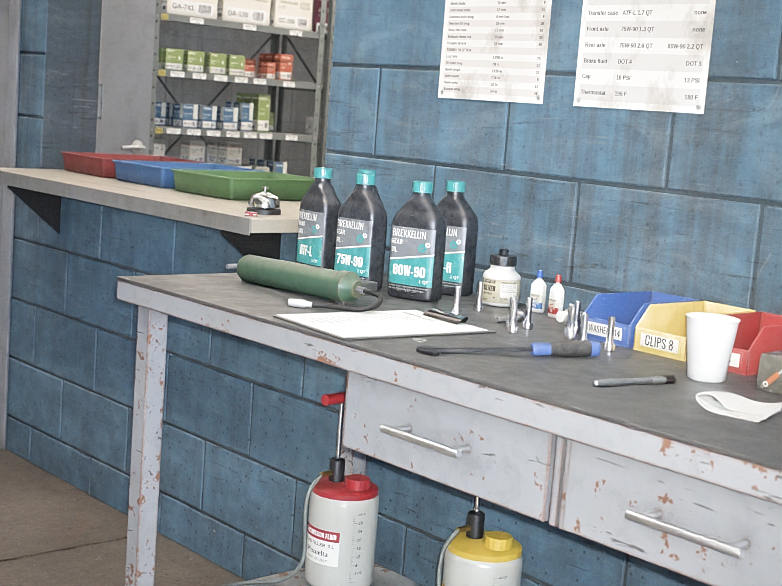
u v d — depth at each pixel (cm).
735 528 154.9
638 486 165.5
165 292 240.8
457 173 273.5
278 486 325.0
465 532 250.9
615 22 240.7
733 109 222.7
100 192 345.4
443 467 192.4
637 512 161.1
